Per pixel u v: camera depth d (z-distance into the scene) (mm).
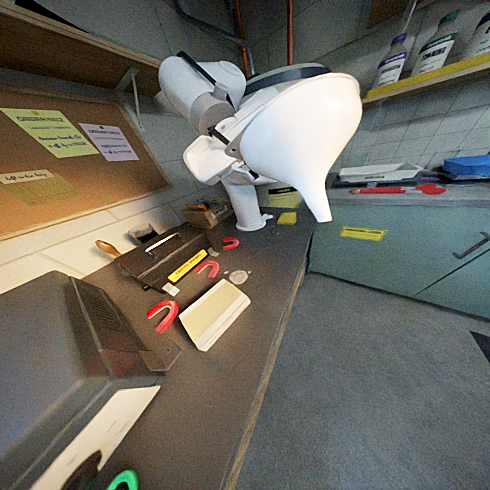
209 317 225
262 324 224
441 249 518
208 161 224
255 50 748
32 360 129
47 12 226
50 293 211
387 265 679
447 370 566
